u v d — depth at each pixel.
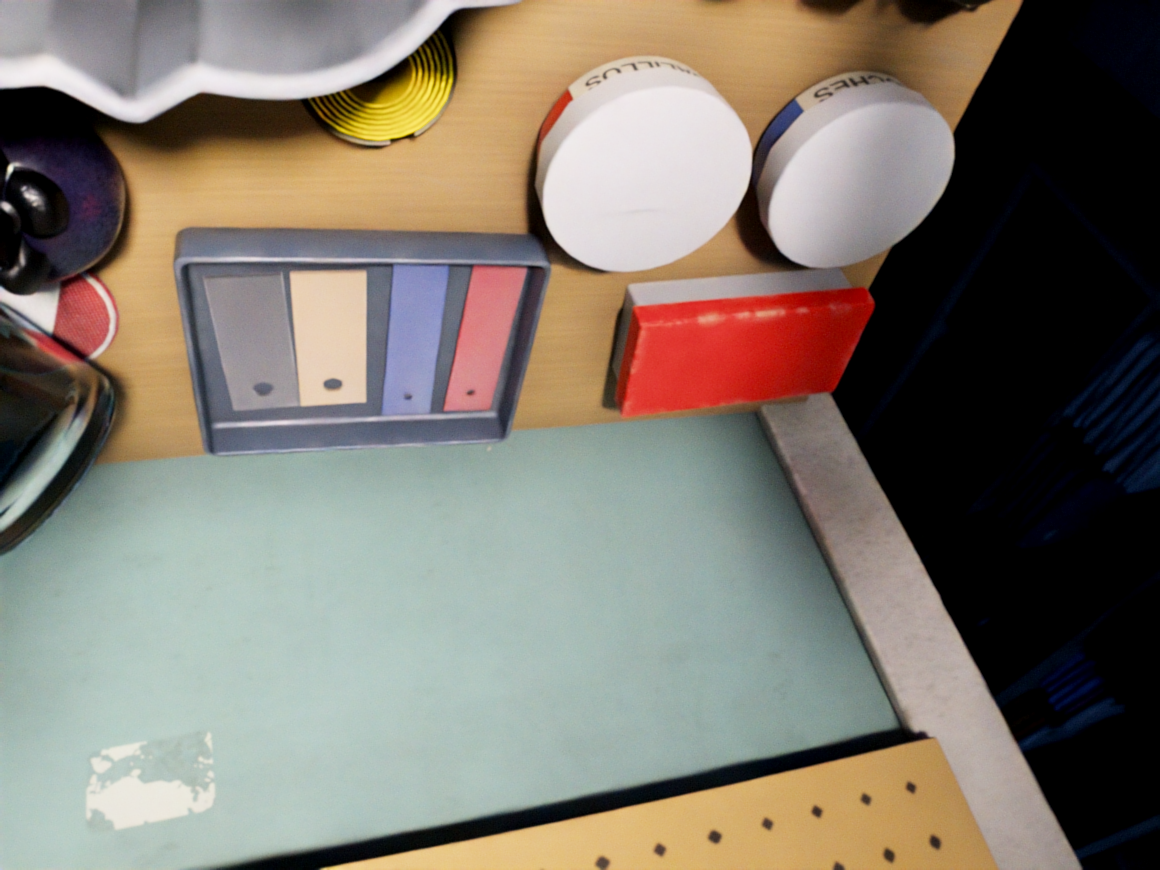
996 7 0.346
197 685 0.374
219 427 0.425
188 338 0.355
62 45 0.191
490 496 0.467
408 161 0.340
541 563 0.445
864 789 0.378
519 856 0.336
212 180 0.325
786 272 0.442
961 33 0.352
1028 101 1.517
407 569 0.429
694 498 0.490
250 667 0.383
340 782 0.359
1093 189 1.488
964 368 1.820
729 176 0.342
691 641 0.432
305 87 0.207
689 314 0.409
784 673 0.429
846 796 0.374
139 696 0.366
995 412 1.747
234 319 0.373
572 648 0.418
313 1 0.220
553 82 0.328
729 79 0.345
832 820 0.366
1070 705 1.632
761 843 0.355
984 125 1.539
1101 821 1.771
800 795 0.371
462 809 0.361
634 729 0.397
